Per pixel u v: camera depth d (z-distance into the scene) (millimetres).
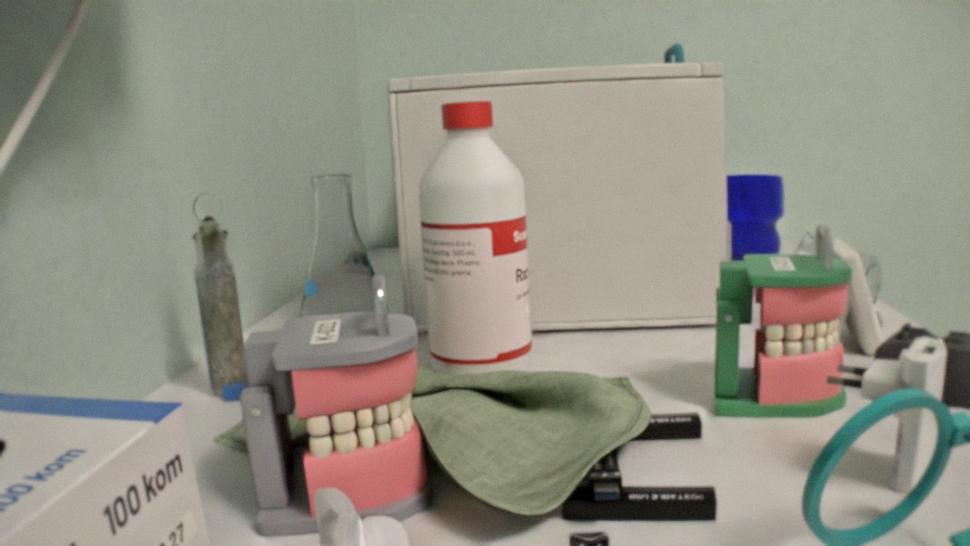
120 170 488
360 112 1101
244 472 384
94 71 453
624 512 316
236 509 343
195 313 592
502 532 316
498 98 589
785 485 333
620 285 605
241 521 331
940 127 1008
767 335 412
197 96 602
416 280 624
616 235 598
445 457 387
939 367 303
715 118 572
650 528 309
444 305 508
